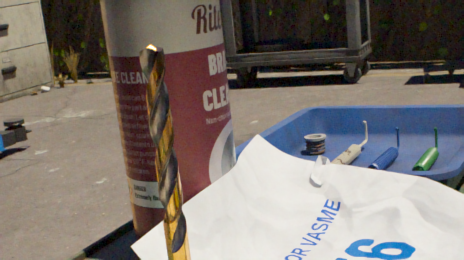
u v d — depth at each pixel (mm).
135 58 422
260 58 5581
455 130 669
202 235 444
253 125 4494
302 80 5830
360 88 5298
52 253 2787
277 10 6123
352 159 625
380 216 479
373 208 484
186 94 429
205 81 433
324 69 6241
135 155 446
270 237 472
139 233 469
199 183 447
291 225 486
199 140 439
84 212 3214
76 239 2905
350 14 5291
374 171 496
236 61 5639
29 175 3890
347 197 493
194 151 440
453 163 503
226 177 456
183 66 424
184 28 418
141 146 441
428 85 5181
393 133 690
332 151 672
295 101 5068
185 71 425
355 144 688
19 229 3084
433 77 5452
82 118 5217
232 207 458
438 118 672
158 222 455
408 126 684
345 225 480
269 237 472
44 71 6659
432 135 676
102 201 3339
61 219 3155
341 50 5393
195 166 443
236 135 4291
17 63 6361
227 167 458
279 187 506
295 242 473
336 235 475
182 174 442
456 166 496
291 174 513
